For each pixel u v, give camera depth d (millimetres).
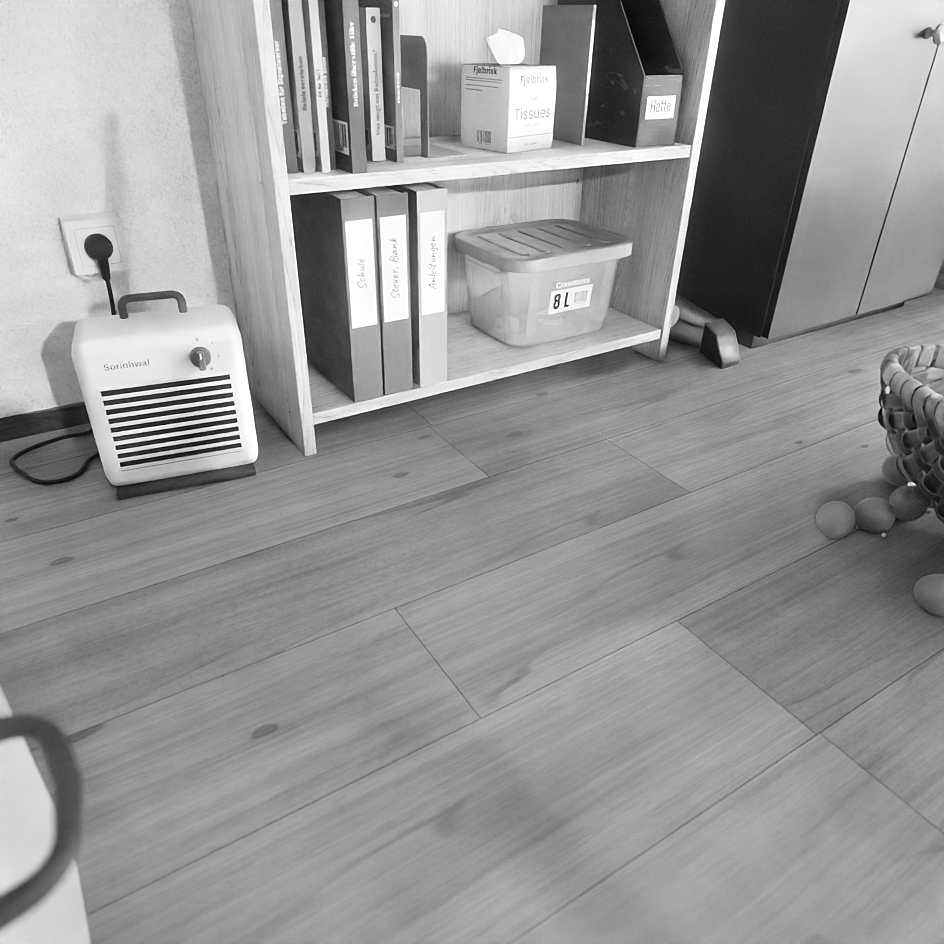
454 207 1461
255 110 956
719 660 825
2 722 329
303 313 1301
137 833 639
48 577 924
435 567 955
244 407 1093
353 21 939
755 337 1608
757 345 1625
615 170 1507
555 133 1358
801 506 1092
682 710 764
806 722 754
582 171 1586
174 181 1181
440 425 1288
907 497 1039
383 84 1070
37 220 1106
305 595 904
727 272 1593
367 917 583
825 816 664
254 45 898
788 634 862
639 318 1561
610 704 769
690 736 736
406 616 876
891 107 1424
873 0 1267
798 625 875
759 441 1260
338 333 1181
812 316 1603
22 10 989
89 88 1067
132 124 1115
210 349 1030
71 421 1252
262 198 1027
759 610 896
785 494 1119
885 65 1360
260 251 1100
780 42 1357
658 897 600
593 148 1276
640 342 1499
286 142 1003
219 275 1285
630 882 610
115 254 1146
